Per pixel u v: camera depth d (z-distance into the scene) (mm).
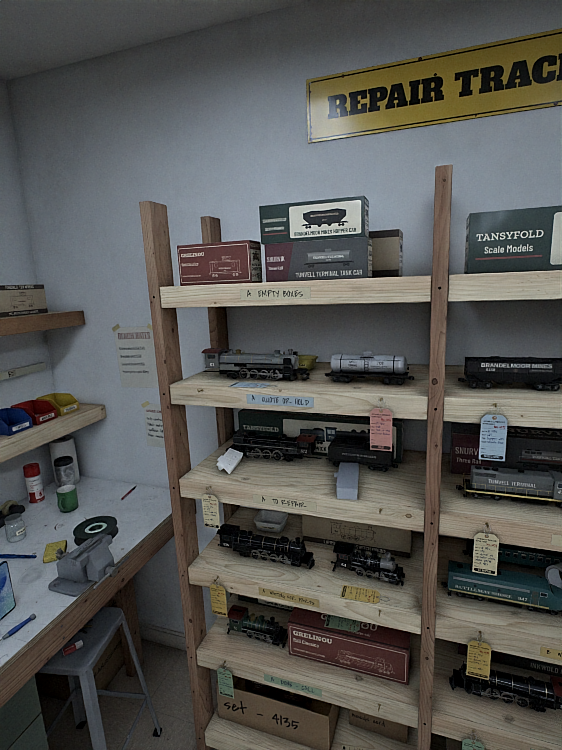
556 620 1231
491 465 1367
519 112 1293
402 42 1353
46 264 2004
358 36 1390
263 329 1716
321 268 1211
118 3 1388
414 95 1370
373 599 1338
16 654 1152
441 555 1536
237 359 1403
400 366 1236
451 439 1439
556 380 1119
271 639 1621
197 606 1601
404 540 1520
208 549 1628
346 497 1276
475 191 1375
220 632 1680
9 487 1939
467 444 1378
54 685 1977
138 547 1623
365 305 1565
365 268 1172
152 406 1977
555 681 1316
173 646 2249
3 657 1137
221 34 1528
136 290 1873
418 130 1391
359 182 1482
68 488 1911
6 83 1865
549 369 1107
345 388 1248
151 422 1998
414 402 1140
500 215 1059
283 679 1491
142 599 2270
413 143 1403
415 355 1544
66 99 1786
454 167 1380
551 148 1287
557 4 1212
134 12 1437
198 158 1653
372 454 1428
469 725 1295
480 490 1228
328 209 1172
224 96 1571
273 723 1644
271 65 1495
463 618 1252
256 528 1753
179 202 1718
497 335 1443
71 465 1999
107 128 1753
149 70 1643
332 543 1618
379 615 1282
